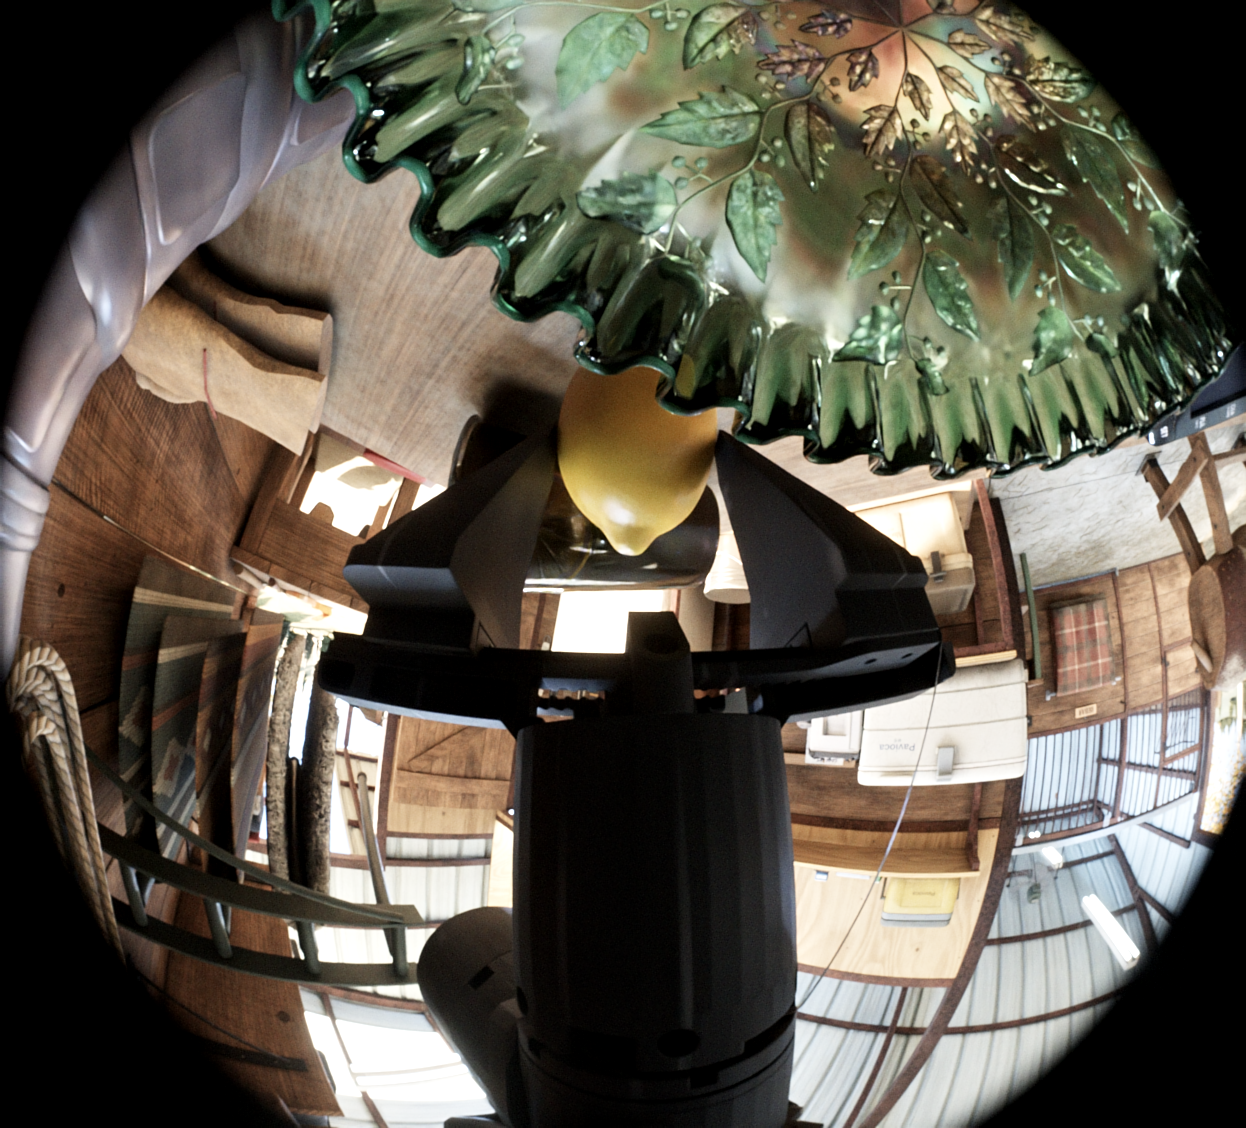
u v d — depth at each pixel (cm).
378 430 21.1
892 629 6.7
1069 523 118.5
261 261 8.0
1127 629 115.3
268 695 53.3
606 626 195.4
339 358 14.9
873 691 8.4
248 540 68.7
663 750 5.0
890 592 7.2
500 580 9.2
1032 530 137.5
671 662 5.6
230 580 69.0
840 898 111.1
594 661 8.3
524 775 5.7
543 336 14.2
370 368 15.8
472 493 8.2
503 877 275.0
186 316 6.1
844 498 21.7
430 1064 39.8
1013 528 142.2
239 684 25.4
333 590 87.7
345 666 7.8
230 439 43.1
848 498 21.6
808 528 8.1
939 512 108.8
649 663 5.7
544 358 15.3
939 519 108.2
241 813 23.9
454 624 7.5
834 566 7.2
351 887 172.3
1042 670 175.7
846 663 6.9
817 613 7.9
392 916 23.7
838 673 7.5
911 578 7.0
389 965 22.0
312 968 13.5
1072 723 136.8
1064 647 157.6
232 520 59.4
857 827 123.3
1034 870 108.9
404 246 9.7
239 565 67.4
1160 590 86.8
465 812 269.0
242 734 27.5
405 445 22.6
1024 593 207.0
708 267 7.1
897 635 6.8
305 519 84.0
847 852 113.3
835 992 171.9
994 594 116.8
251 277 8.6
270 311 9.6
